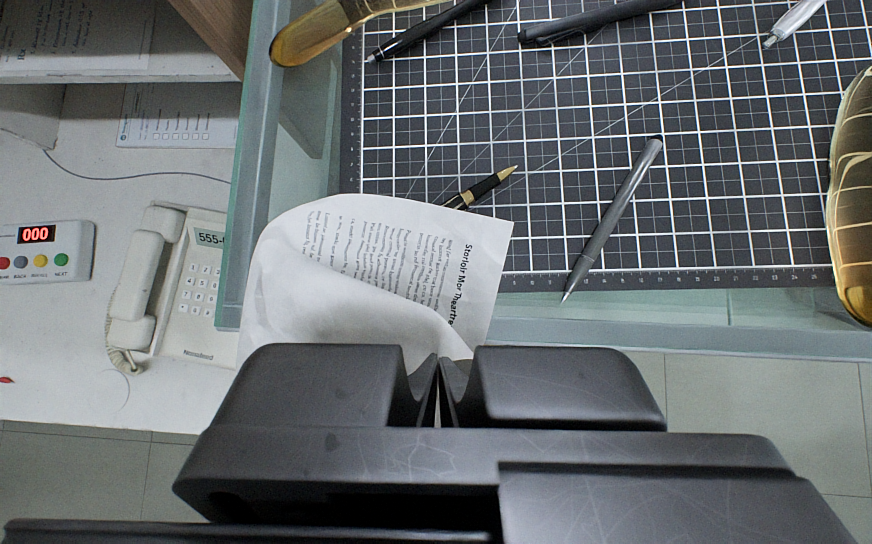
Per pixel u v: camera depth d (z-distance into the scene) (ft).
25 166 1.838
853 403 3.620
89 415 1.636
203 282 1.553
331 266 0.827
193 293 1.559
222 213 1.514
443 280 0.814
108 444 4.146
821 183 0.800
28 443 4.219
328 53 1.747
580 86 0.873
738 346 0.799
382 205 0.831
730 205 0.809
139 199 1.763
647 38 0.877
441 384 0.395
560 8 0.905
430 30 0.890
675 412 3.735
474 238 0.806
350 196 0.857
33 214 1.797
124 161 1.798
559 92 0.875
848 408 3.618
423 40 0.922
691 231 0.807
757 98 0.836
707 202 0.813
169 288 1.529
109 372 1.656
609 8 0.856
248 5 1.093
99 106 1.852
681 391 3.757
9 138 1.868
